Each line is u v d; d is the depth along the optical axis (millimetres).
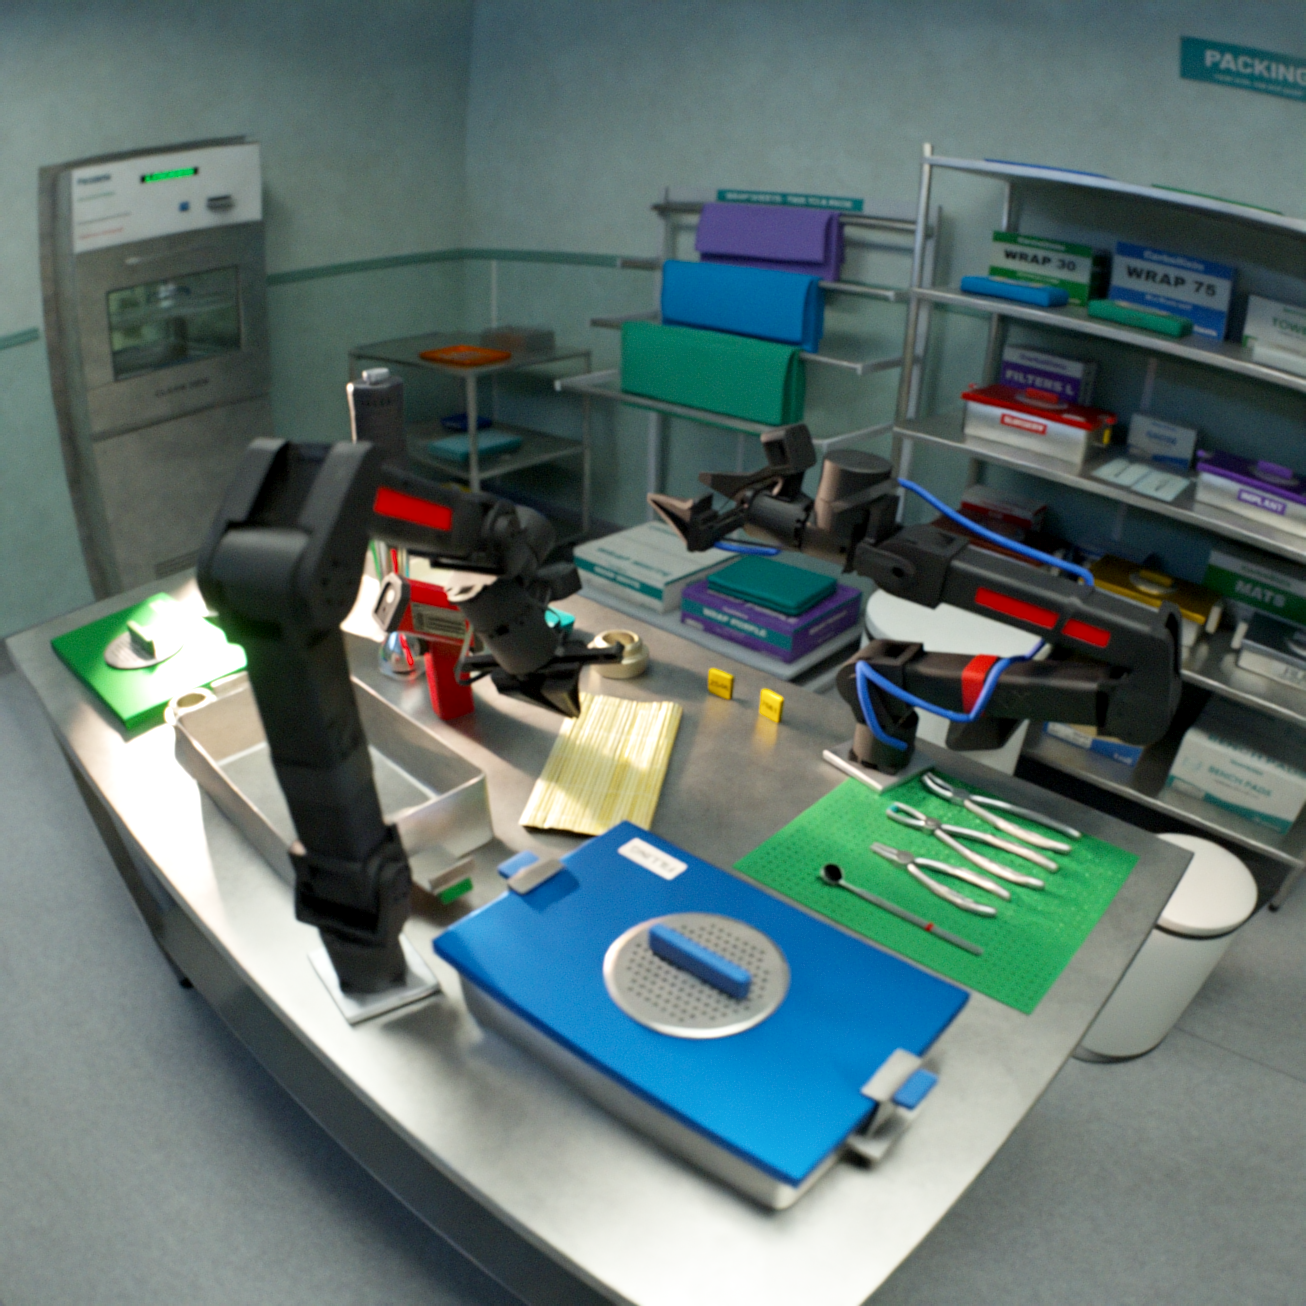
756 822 898
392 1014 659
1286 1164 1252
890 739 917
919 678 881
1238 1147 1311
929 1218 514
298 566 478
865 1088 522
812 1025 575
